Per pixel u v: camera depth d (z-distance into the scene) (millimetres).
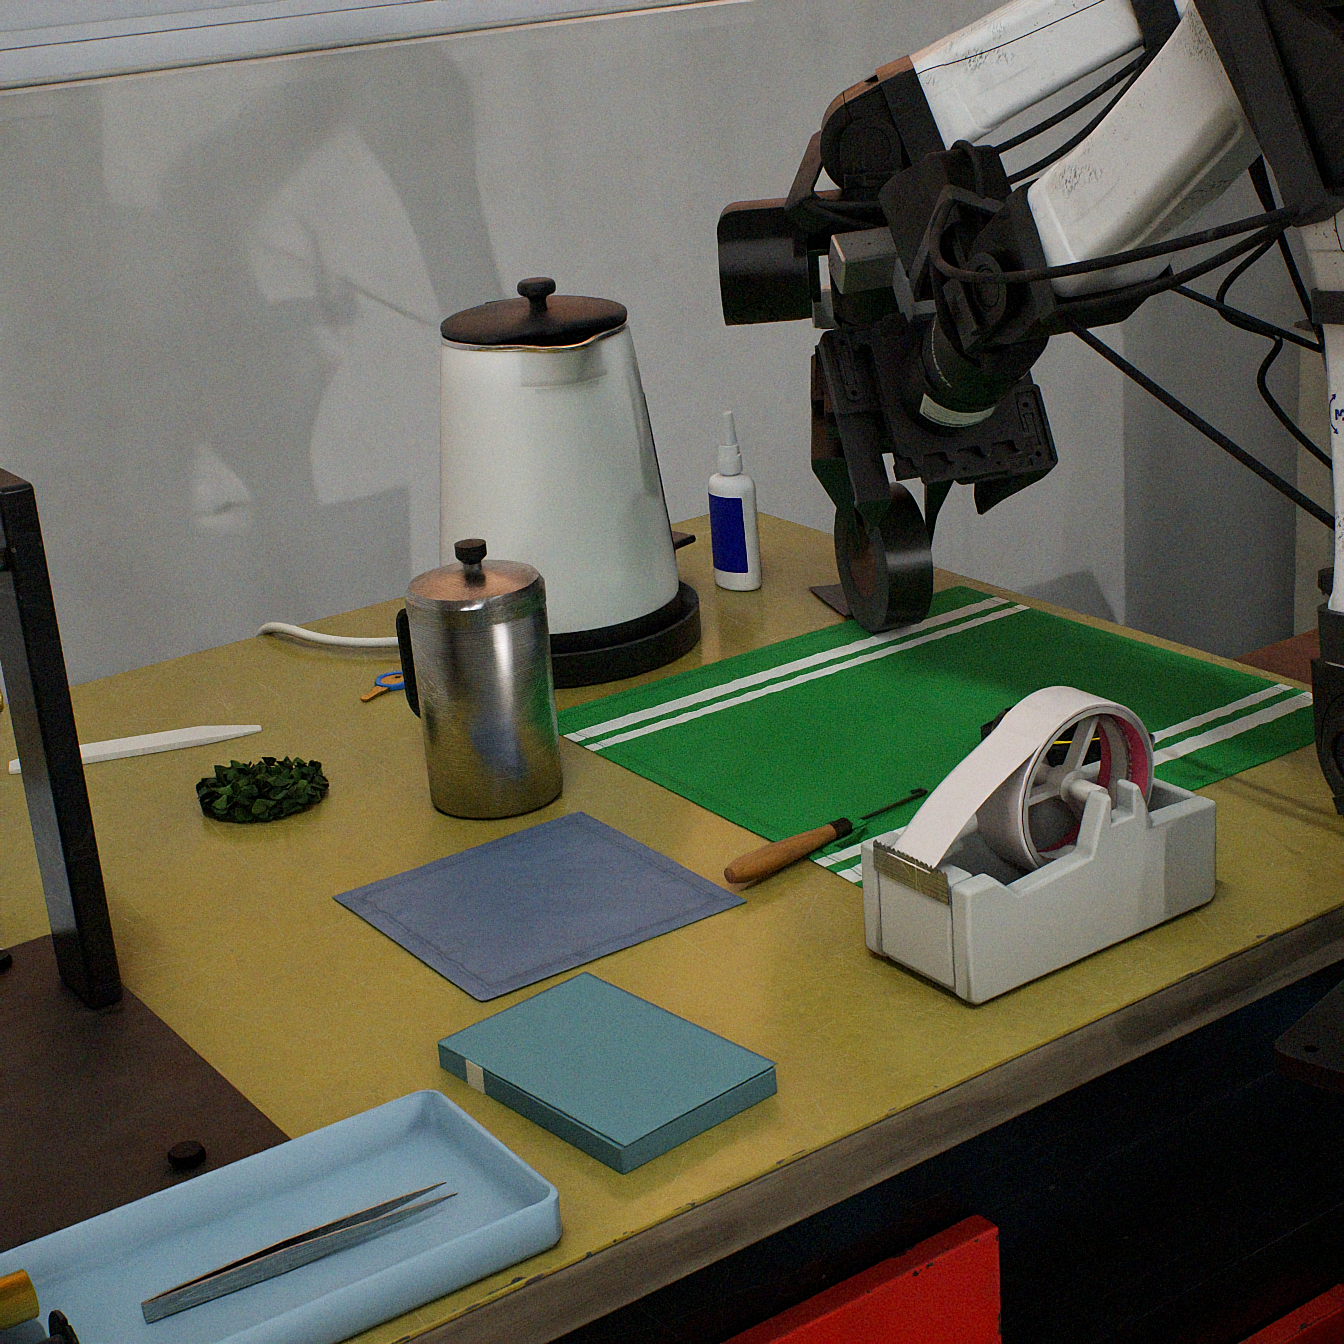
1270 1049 1149
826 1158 910
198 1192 875
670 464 2393
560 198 2236
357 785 1291
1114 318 1126
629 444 1412
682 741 1315
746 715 1347
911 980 1027
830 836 1163
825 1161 910
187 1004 1056
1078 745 1046
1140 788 1062
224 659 1515
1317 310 918
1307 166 874
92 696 1465
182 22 2036
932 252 1061
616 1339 937
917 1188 1021
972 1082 950
